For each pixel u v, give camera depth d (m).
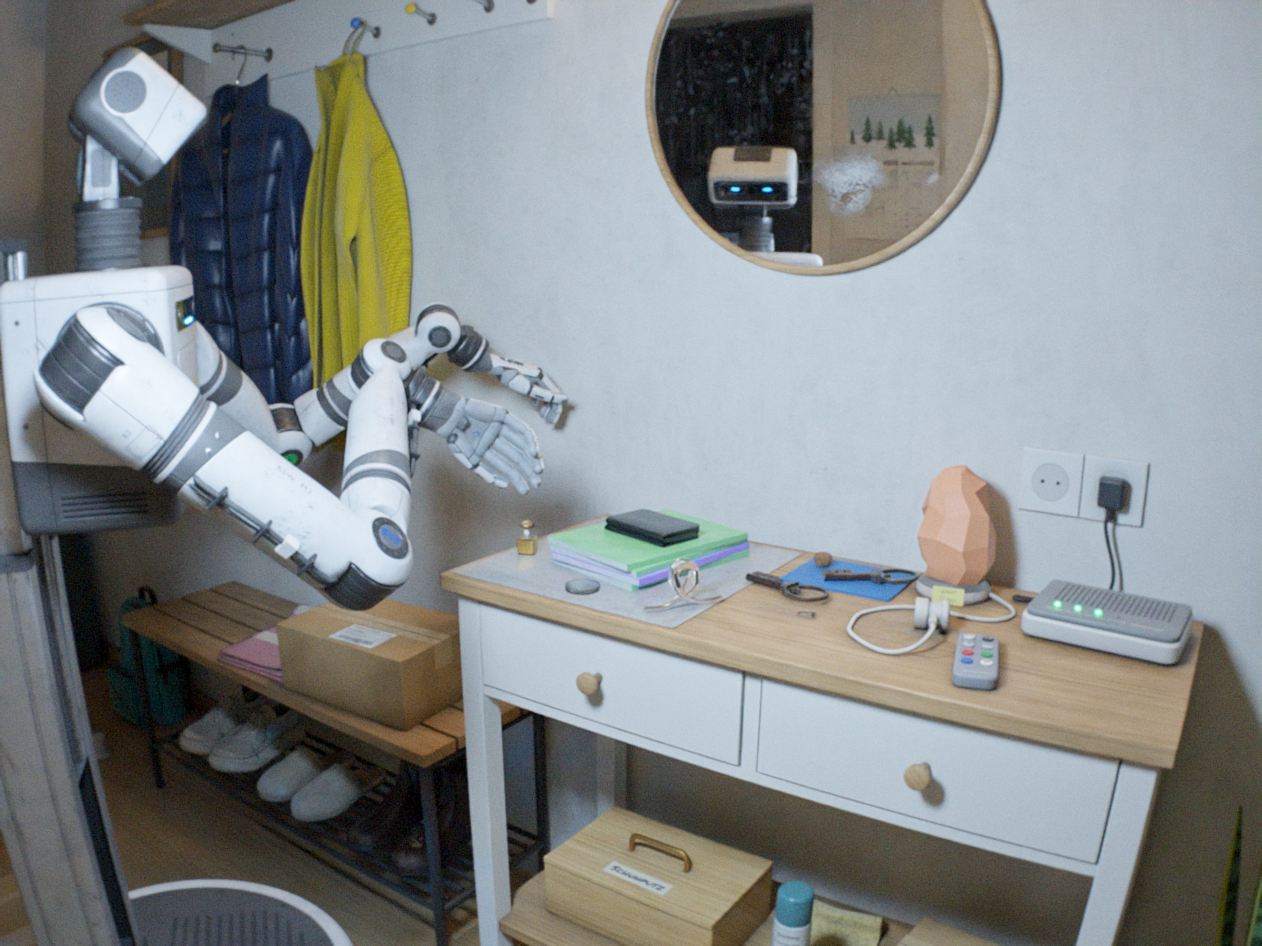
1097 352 1.176
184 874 1.891
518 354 1.724
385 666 1.626
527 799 1.934
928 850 1.444
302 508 0.924
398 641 1.686
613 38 1.490
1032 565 1.278
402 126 1.784
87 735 1.178
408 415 1.185
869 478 1.395
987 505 1.217
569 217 1.606
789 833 1.588
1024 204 1.192
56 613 1.126
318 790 1.940
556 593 1.276
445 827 1.802
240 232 1.918
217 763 2.060
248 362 1.966
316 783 1.960
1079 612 1.089
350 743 2.249
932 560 1.246
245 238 1.918
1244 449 1.086
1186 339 1.105
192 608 2.179
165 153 0.951
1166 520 1.161
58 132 2.621
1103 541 1.215
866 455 1.391
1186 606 1.090
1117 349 1.160
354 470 1.069
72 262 2.666
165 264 2.347
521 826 1.961
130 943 1.270
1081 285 1.171
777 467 1.477
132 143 0.929
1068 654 1.061
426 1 1.670
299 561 0.924
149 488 0.960
